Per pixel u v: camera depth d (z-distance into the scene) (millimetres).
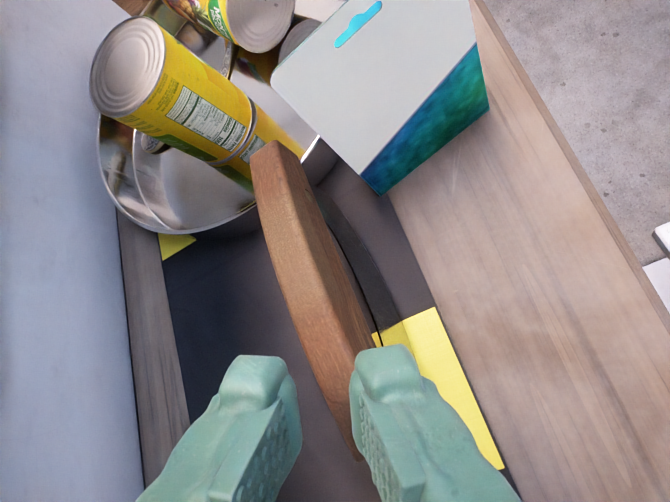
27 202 363
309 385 296
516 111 274
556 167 255
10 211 346
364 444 109
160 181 414
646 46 1052
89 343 359
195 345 350
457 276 268
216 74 339
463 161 282
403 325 271
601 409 220
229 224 324
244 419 99
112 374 366
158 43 287
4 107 381
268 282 331
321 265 176
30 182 373
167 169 414
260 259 339
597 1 1129
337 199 319
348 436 155
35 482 285
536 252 250
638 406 214
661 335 216
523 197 260
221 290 350
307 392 296
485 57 291
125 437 353
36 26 455
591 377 225
